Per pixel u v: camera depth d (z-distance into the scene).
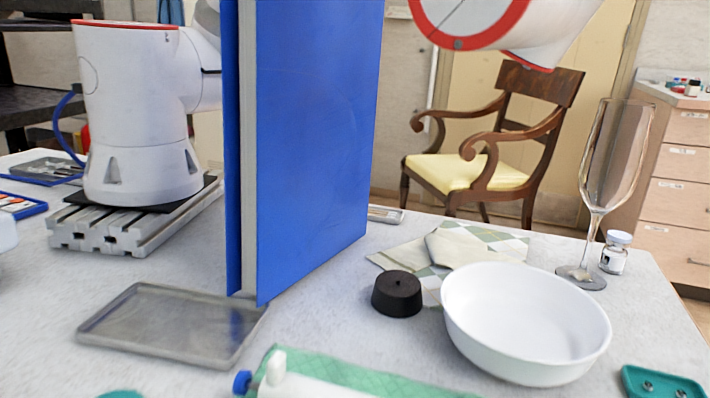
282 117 0.423
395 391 0.374
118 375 0.379
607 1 2.268
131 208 0.580
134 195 0.575
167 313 0.453
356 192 0.595
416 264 0.568
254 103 0.406
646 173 1.922
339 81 0.500
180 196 0.608
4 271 0.512
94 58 0.532
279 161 0.433
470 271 0.489
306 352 0.409
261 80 0.387
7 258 0.537
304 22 0.423
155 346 0.395
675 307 0.525
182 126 0.611
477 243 0.623
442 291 0.442
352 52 0.511
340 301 0.493
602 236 2.426
